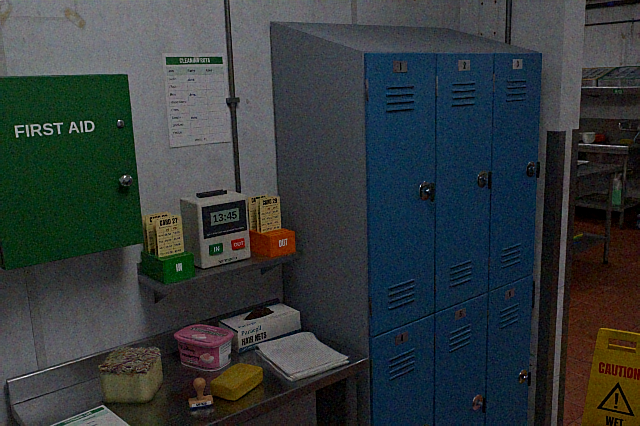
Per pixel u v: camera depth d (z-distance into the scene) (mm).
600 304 4704
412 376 2071
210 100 1964
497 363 2395
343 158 1879
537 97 2308
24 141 1494
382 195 1855
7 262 1509
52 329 1751
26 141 1497
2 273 1646
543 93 2433
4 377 1687
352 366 1850
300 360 1849
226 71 1986
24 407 1663
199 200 1889
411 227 1960
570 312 4568
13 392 1675
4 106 1455
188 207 1909
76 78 1550
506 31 2484
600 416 2761
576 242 5436
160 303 1955
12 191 1493
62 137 1549
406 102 1859
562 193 2491
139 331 1923
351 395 1908
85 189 1604
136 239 1713
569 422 3139
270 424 1688
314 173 1998
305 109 1980
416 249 1991
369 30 2182
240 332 1942
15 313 1681
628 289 5001
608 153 6839
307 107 1971
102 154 1619
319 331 2116
